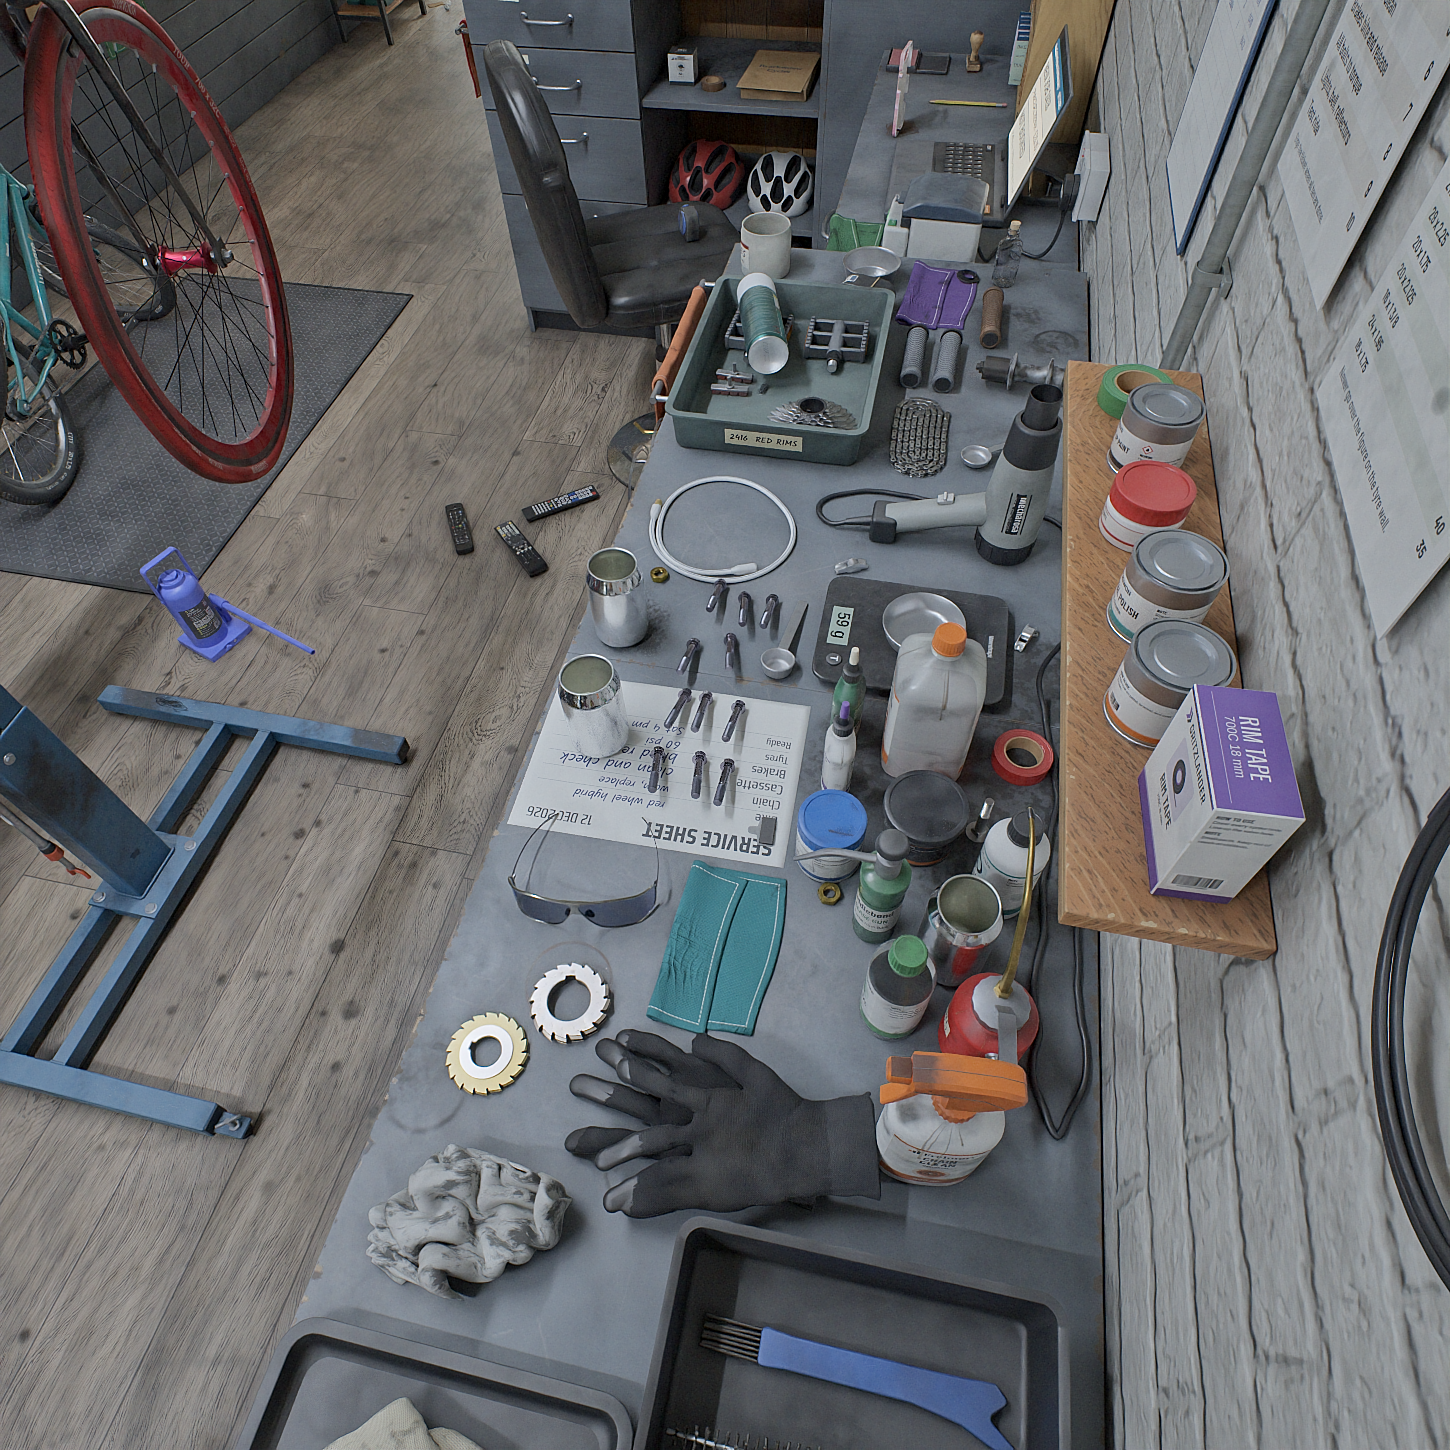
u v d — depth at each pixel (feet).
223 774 7.257
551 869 3.203
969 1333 2.383
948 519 3.921
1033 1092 2.723
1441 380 1.502
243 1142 5.666
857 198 6.279
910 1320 2.403
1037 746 3.376
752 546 4.106
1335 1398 1.408
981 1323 2.395
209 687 7.775
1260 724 1.721
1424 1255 1.265
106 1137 5.705
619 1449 2.216
